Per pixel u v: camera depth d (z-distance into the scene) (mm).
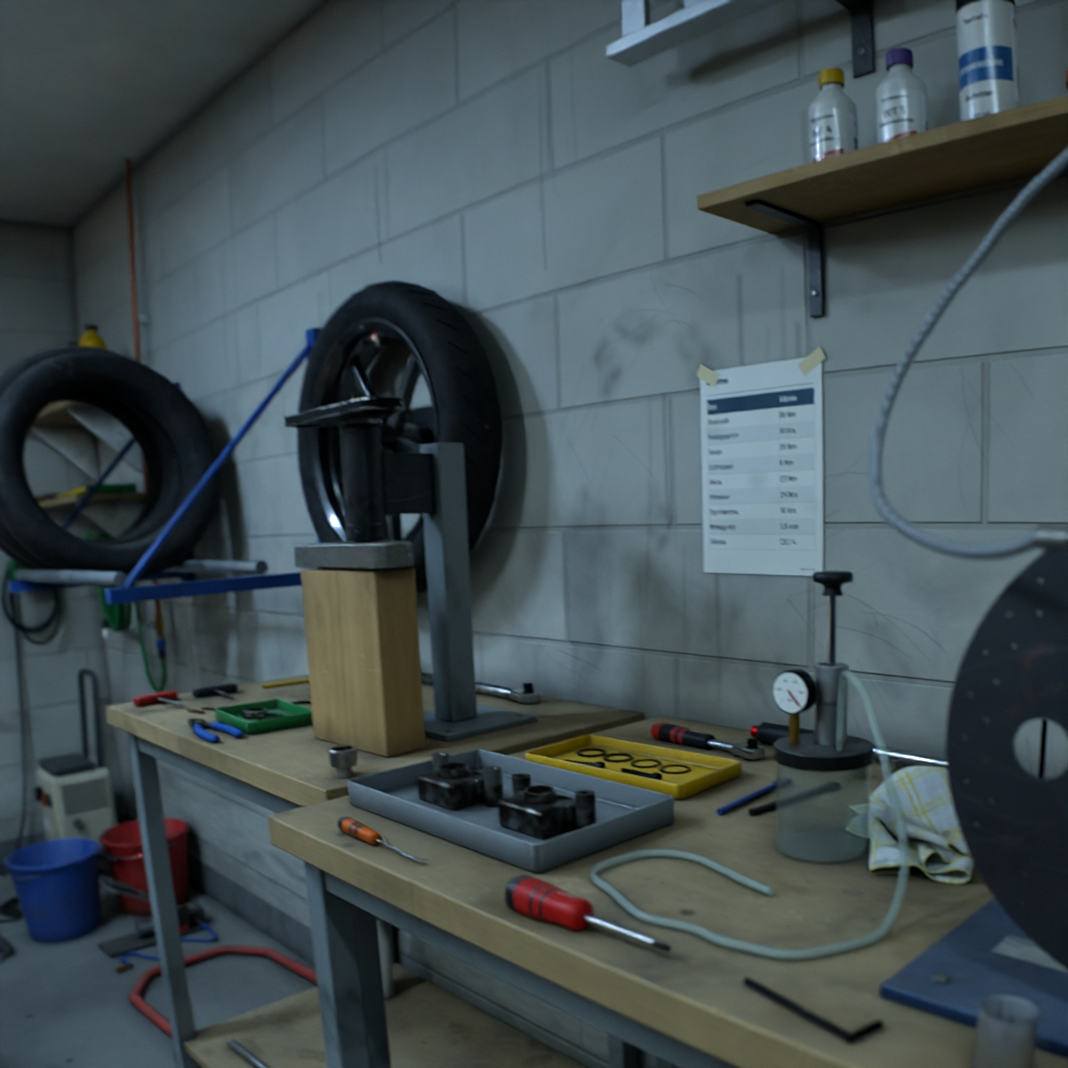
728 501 1400
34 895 2773
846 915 768
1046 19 965
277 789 1287
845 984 654
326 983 1115
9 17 1849
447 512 1457
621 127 1430
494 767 1089
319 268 2112
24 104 2284
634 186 1432
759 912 783
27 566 2429
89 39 1997
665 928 760
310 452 1982
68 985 2548
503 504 1769
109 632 3316
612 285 1497
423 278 1842
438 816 986
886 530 1227
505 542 1781
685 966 694
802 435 1293
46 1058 2171
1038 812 574
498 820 1036
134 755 1814
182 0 1882
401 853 936
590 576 1634
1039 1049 555
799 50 1192
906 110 1007
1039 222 1019
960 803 612
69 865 2791
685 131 1346
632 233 1450
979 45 922
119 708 1779
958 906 772
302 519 2324
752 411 1345
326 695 1428
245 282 2378
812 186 1069
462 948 898
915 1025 594
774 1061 596
